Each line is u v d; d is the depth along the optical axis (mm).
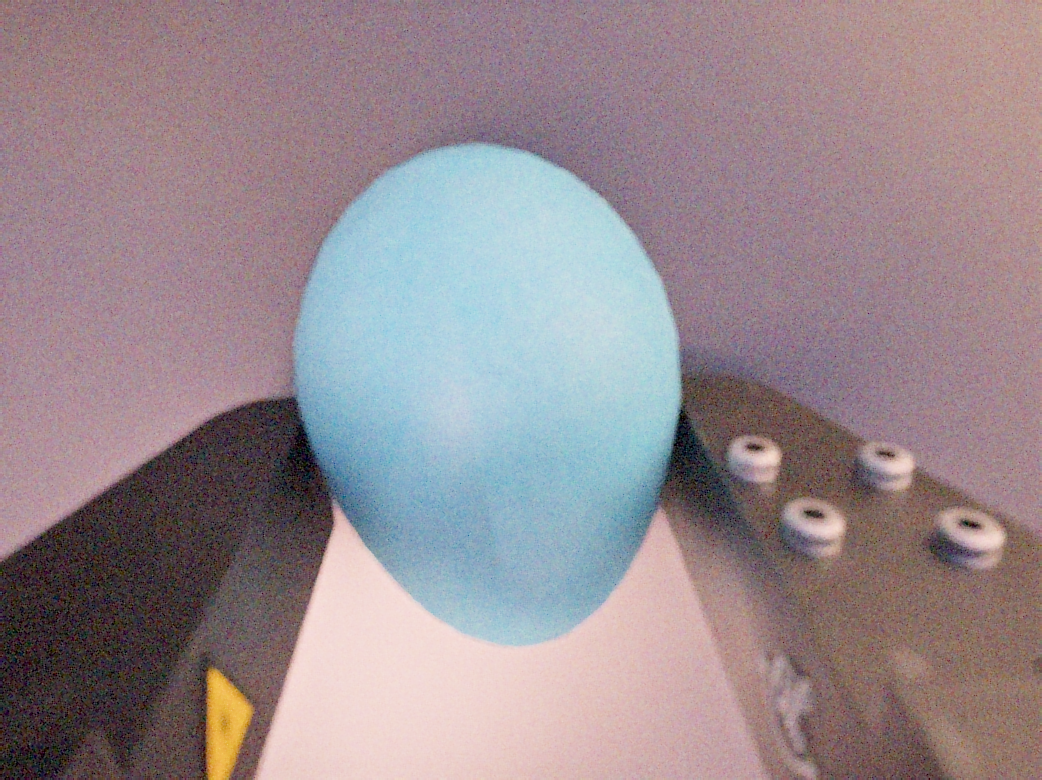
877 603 72
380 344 92
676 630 153
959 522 78
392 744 154
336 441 100
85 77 145
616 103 146
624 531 104
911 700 53
